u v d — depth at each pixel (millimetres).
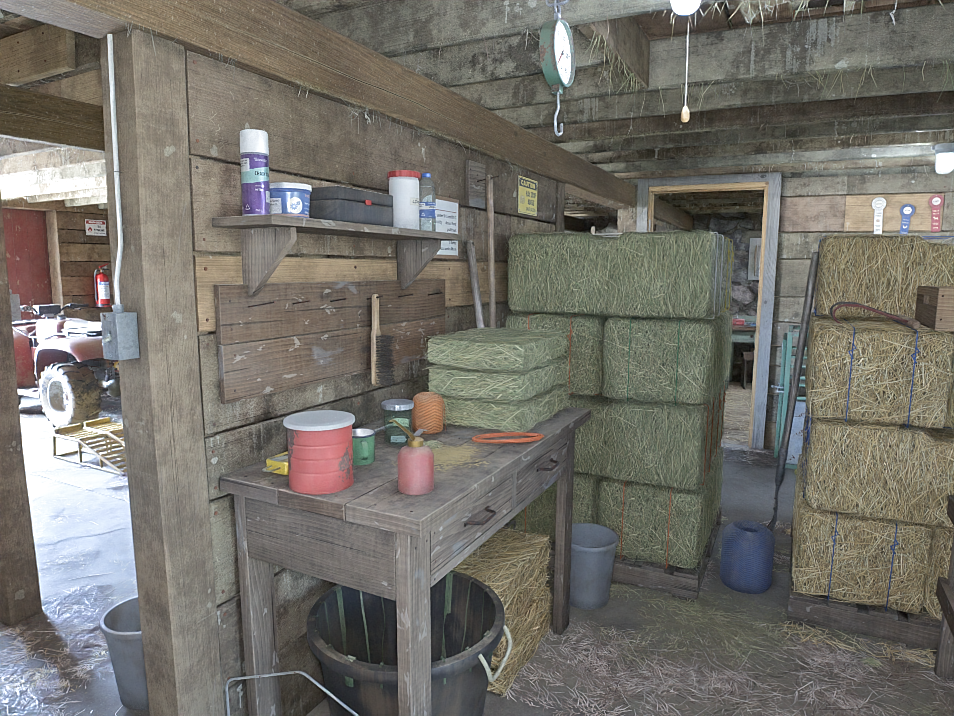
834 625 2399
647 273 2566
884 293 2581
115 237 1385
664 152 3962
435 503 1397
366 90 1947
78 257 7115
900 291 2551
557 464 2081
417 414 1985
